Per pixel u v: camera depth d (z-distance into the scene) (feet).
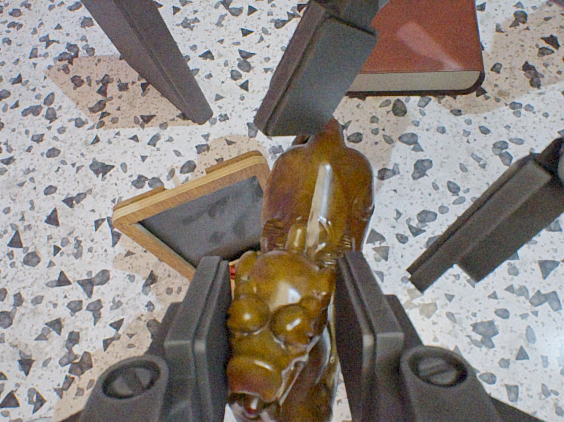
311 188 0.458
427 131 1.425
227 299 0.336
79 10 1.845
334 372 0.429
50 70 1.747
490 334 1.186
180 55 1.227
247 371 0.276
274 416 0.302
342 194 0.466
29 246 1.477
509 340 1.174
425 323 1.219
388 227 1.330
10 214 1.533
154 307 1.342
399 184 1.374
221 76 1.618
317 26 0.330
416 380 0.206
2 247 1.491
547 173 0.255
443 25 1.389
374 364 0.240
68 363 1.318
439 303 1.233
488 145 1.379
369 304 0.263
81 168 1.560
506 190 0.262
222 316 0.307
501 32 1.519
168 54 1.187
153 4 1.040
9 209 1.541
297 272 0.324
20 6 1.905
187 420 0.224
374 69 1.367
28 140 1.637
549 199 0.270
